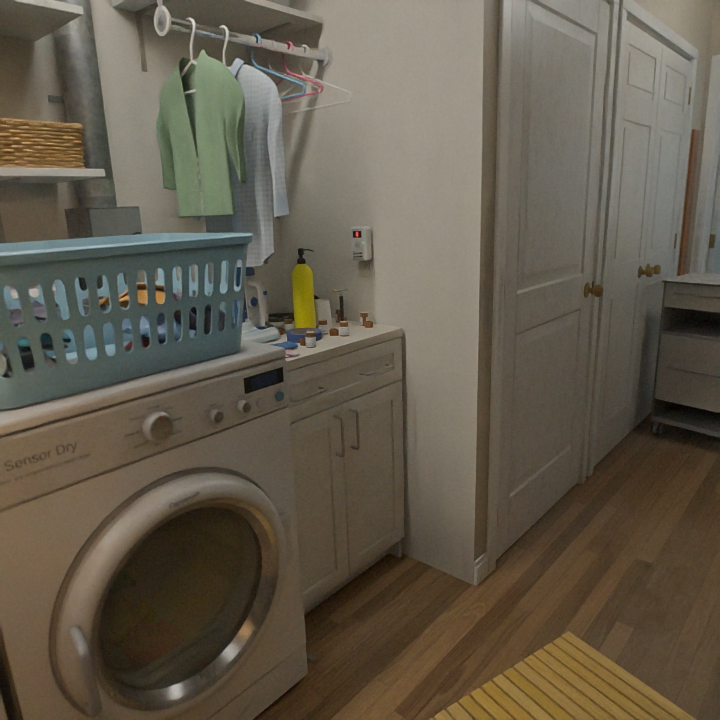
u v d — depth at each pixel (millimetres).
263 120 1603
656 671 1624
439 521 2070
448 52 1653
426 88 1725
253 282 1950
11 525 971
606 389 2835
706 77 3410
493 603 1932
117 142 1757
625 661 1665
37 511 1001
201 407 1220
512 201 1833
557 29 1900
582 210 2282
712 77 3379
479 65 1600
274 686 1534
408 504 2153
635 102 2556
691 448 3055
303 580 1789
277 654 1521
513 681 1592
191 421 1207
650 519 2397
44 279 978
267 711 1543
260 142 1622
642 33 2501
